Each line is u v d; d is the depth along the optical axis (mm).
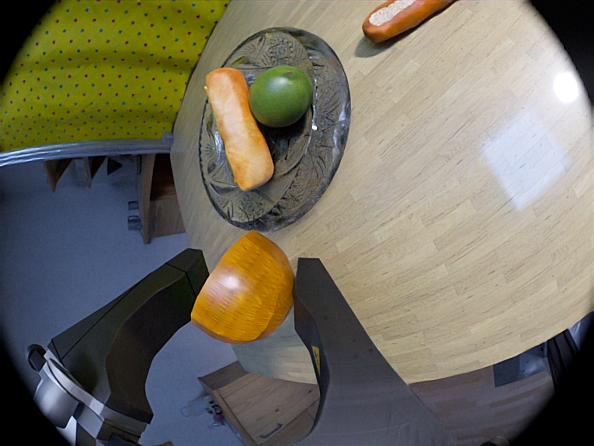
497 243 100
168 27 324
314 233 228
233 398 739
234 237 356
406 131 145
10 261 411
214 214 406
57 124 307
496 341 91
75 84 270
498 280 98
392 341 167
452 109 113
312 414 865
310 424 811
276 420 752
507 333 84
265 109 165
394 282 167
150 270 1226
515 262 87
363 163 178
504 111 81
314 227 227
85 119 379
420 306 148
